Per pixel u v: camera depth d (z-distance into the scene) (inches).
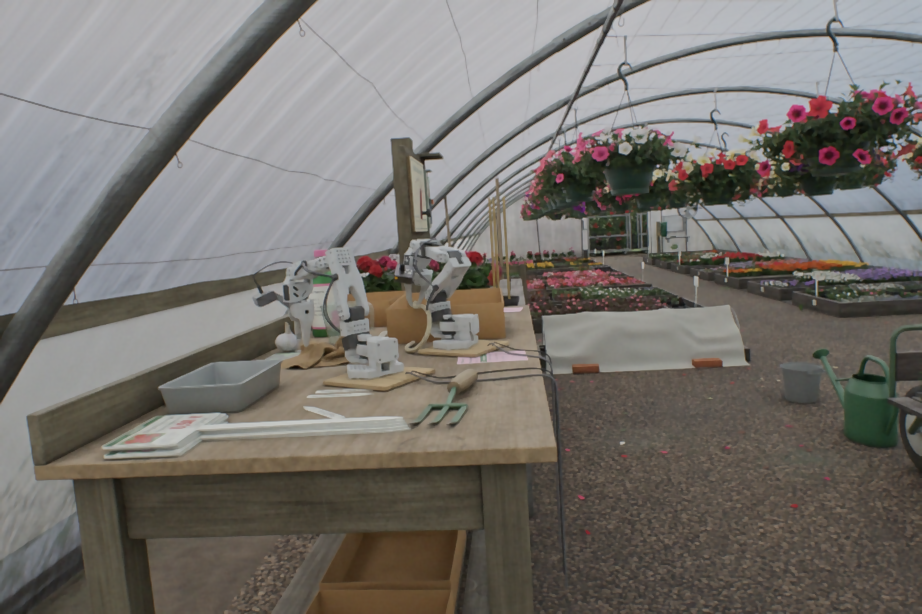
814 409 145.74
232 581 87.59
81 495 36.02
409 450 33.29
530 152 301.96
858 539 87.92
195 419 39.63
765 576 80.47
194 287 80.39
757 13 167.89
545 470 119.83
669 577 81.63
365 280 108.02
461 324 58.94
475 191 279.01
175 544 99.63
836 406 146.89
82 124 41.33
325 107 71.07
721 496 104.02
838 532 90.16
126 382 42.11
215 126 55.40
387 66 75.01
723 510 99.08
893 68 218.05
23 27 31.66
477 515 35.13
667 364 197.08
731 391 164.78
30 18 31.60
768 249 578.08
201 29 43.44
